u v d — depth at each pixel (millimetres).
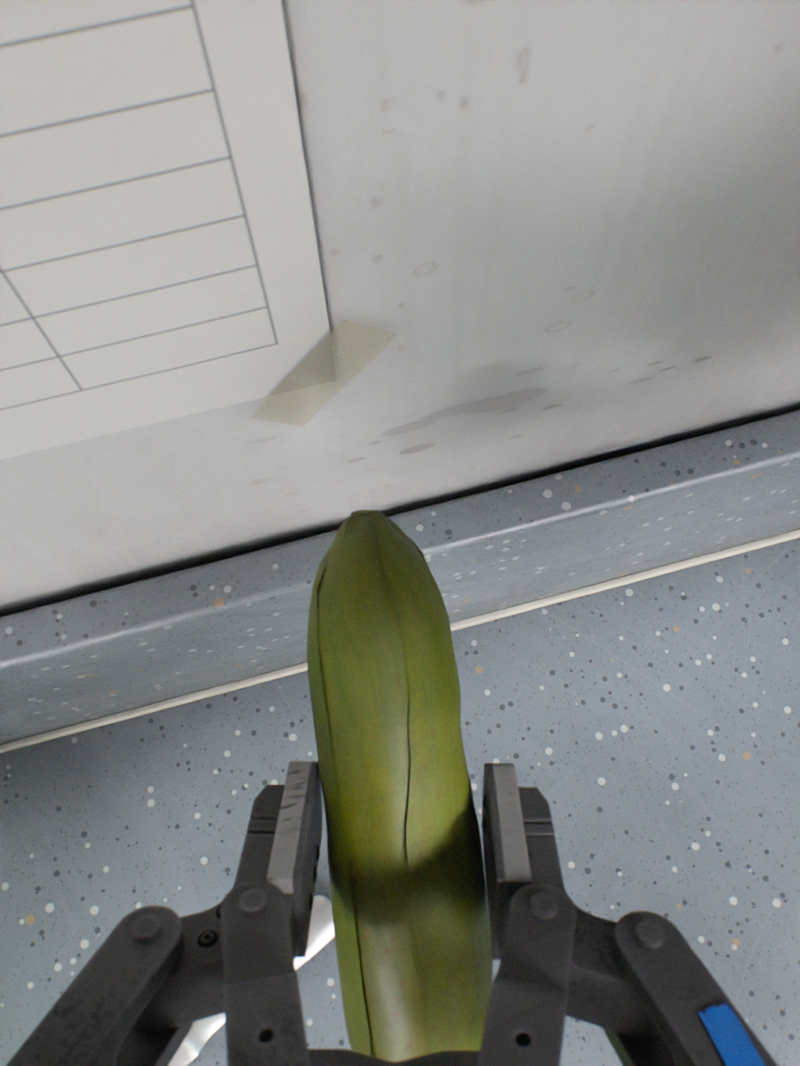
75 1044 141
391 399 259
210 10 135
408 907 187
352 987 191
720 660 400
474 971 191
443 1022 187
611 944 164
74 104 143
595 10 156
